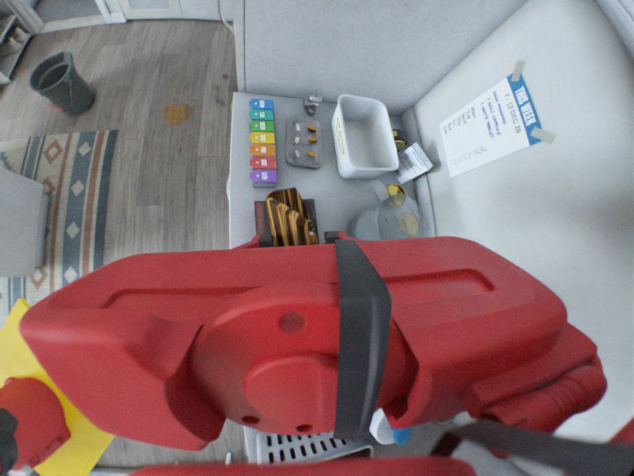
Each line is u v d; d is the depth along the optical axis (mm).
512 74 283
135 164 1150
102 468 788
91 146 1072
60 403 252
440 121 469
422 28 316
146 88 1222
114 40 1183
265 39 341
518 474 227
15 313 252
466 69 374
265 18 299
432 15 287
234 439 1069
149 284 70
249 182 447
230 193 433
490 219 367
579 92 191
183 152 1246
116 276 74
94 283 65
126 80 1186
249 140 429
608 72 148
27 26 874
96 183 1062
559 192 243
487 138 356
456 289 64
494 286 59
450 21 293
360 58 397
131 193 1124
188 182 1232
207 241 1217
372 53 383
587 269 206
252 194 446
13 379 223
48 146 978
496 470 254
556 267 250
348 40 353
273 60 392
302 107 512
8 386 203
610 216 177
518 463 243
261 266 83
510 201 325
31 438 174
